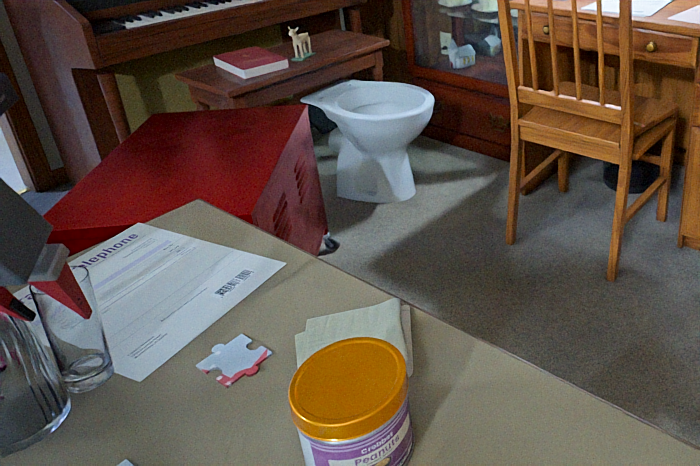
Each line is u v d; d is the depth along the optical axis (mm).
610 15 1857
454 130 2740
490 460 554
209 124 1716
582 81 2560
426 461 553
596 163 2614
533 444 569
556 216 2235
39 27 2041
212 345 685
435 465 550
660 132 1918
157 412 604
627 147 1749
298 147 1723
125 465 548
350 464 505
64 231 1238
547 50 2264
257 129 1683
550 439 573
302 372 533
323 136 2876
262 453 562
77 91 2059
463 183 2461
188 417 598
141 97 2229
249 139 1624
